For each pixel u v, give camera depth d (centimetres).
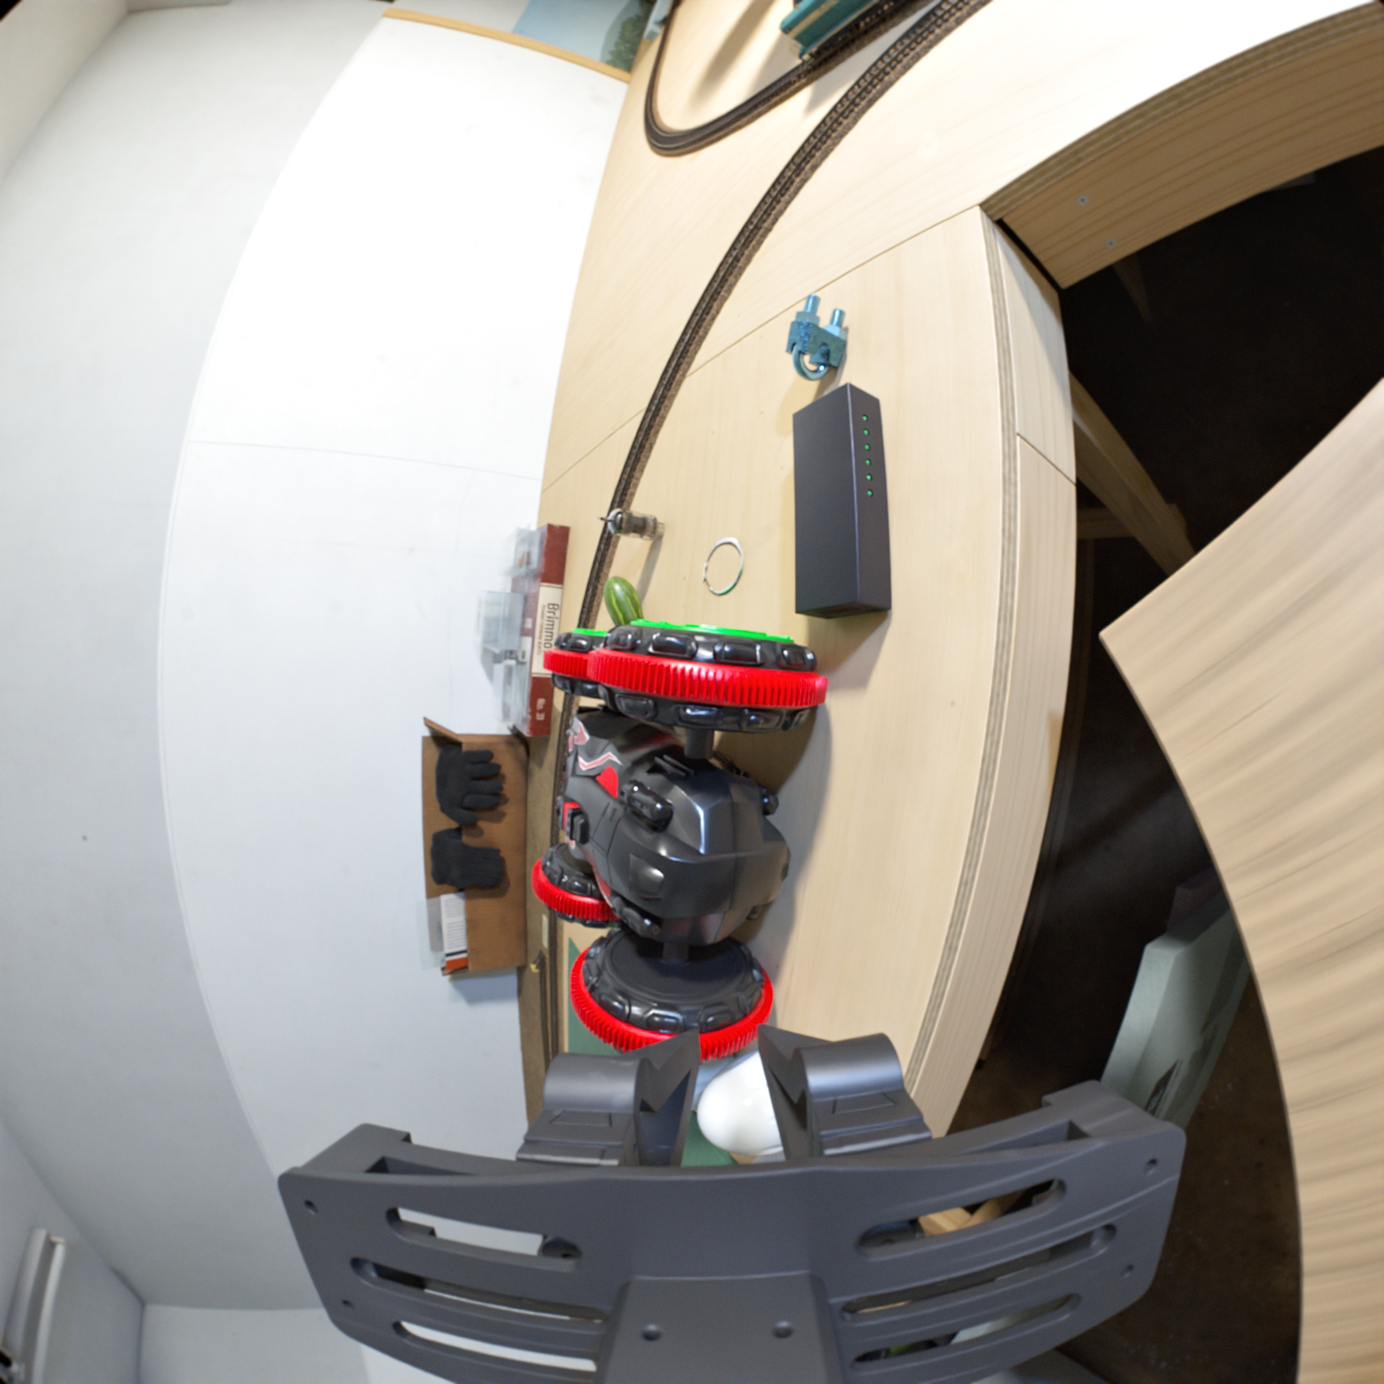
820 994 26.5
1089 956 93.8
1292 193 38.0
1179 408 77.0
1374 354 37.2
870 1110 8.0
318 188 51.2
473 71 56.6
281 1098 64.9
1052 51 11.1
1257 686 12.7
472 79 57.2
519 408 77.6
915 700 22.7
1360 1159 5.2
